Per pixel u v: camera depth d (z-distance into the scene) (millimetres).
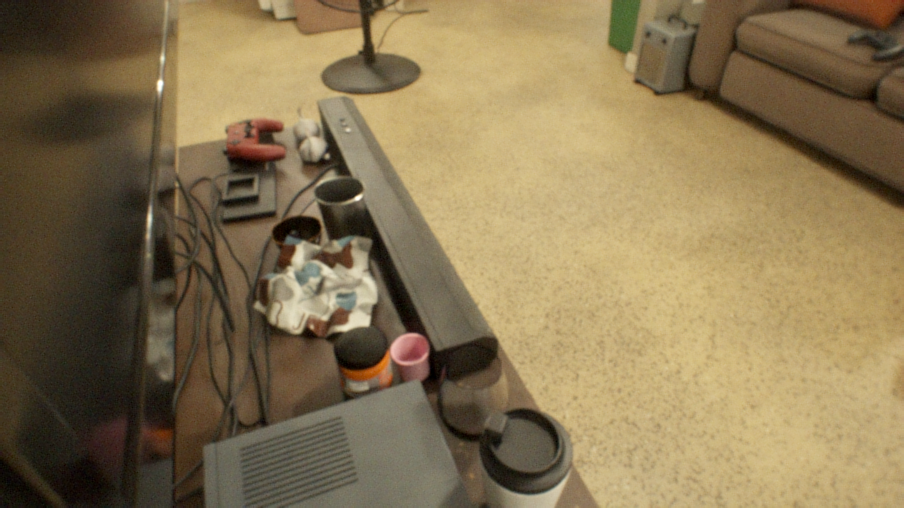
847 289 1620
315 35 3562
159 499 173
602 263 1732
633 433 1261
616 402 1327
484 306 1591
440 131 2464
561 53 3218
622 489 1158
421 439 576
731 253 1759
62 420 125
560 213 1949
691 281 1659
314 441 576
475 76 2965
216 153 1201
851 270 1685
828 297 1595
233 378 715
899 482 1159
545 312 1568
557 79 2911
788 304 1576
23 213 136
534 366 1417
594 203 1995
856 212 1922
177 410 683
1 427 101
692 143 2335
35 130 156
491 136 2418
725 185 2073
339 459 560
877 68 1866
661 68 2665
